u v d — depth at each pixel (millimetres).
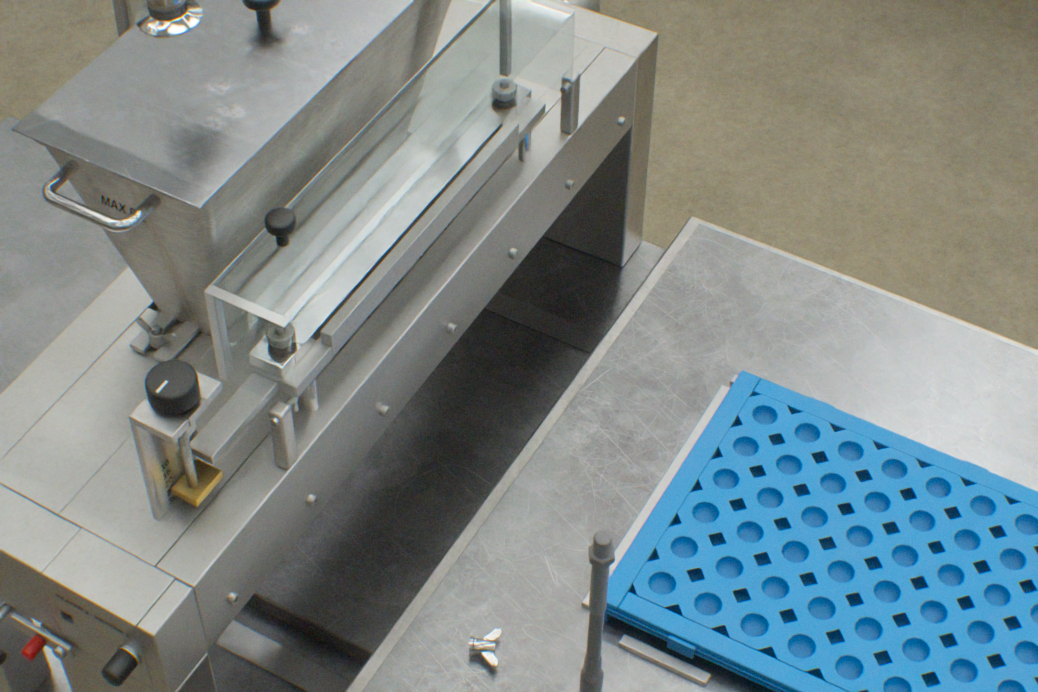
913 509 1425
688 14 3606
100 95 1267
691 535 1405
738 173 3248
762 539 1403
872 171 3258
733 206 3183
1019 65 3505
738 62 3491
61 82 3435
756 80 3450
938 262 3085
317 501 1343
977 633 1352
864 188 3224
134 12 3604
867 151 3300
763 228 3142
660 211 3171
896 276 3058
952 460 1462
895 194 3213
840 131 3341
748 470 1454
